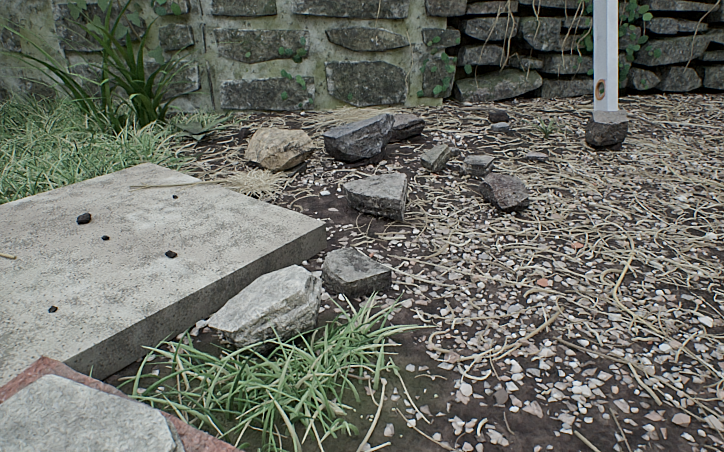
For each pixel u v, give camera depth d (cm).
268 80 134.4
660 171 92.9
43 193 75.3
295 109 138.5
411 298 56.3
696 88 161.6
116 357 45.3
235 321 45.3
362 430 39.6
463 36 145.1
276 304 44.9
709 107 136.1
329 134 96.2
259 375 43.0
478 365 46.3
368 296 56.8
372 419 40.6
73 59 135.1
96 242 60.4
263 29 130.3
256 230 62.9
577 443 38.5
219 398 41.6
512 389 43.4
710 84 156.2
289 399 41.2
